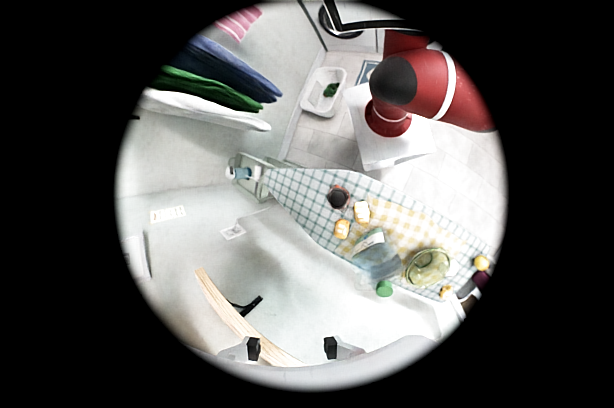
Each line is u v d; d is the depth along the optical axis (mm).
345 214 484
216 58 220
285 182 589
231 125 662
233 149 943
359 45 838
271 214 869
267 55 671
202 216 551
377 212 427
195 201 624
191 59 199
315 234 557
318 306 368
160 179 486
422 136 362
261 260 488
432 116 140
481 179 624
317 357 189
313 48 951
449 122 131
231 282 337
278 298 355
